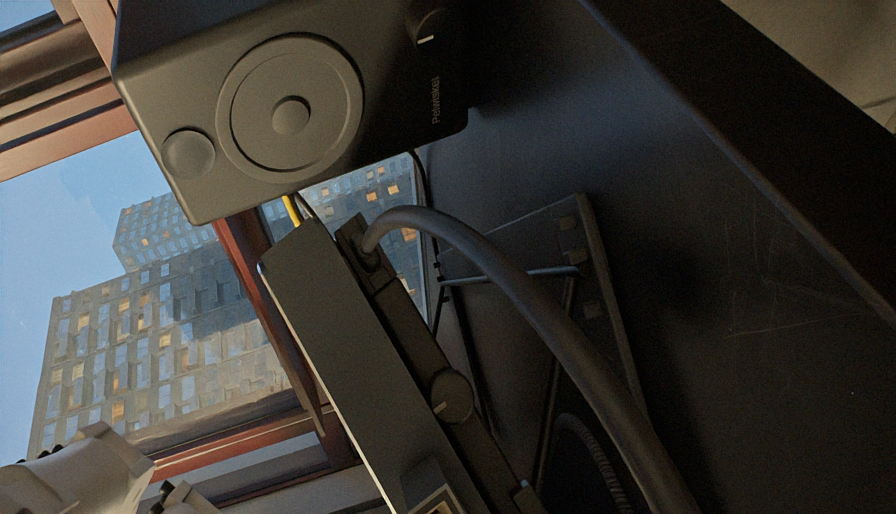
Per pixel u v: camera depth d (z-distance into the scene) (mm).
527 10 167
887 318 78
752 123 102
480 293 323
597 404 54
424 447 131
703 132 105
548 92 167
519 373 282
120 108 480
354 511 1351
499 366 322
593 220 155
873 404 84
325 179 254
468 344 385
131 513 110
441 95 231
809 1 527
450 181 326
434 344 165
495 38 198
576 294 163
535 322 61
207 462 1181
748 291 104
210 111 216
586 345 57
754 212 98
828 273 86
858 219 86
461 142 280
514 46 183
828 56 582
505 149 218
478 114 240
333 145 238
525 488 156
